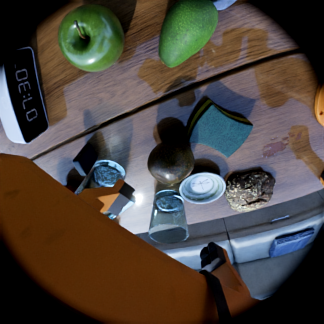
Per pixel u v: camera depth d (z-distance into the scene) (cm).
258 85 22.4
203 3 13.4
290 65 20.1
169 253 116.2
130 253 5.9
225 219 119.0
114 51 16.2
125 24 19.1
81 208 6.1
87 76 23.2
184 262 125.8
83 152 27.7
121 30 16.0
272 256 106.0
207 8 13.6
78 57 15.6
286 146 28.2
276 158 29.9
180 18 14.3
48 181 6.1
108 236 5.9
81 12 13.1
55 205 5.5
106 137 29.3
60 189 6.2
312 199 98.1
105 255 5.2
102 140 29.7
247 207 33.2
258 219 107.6
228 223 115.5
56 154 32.4
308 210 94.4
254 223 106.8
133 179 35.4
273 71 20.9
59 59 21.8
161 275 5.9
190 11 13.7
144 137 28.9
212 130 24.3
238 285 9.1
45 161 33.8
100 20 13.7
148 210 41.9
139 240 6.8
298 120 24.9
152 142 29.4
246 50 19.8
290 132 26.4
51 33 19.6
